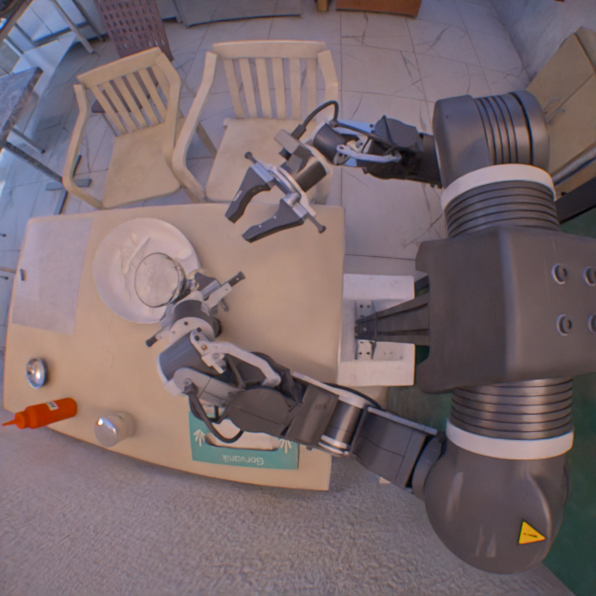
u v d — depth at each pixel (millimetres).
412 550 360
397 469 222
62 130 1677
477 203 175
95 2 841
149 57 779
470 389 171
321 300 618
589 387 247
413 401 913
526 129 154
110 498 420
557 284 122
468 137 175
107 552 286
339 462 764
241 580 292
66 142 1648
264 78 873
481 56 1626
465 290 173
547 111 1127
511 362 120
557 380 132
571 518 222
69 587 210
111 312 634
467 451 161
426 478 195
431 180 379
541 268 124
